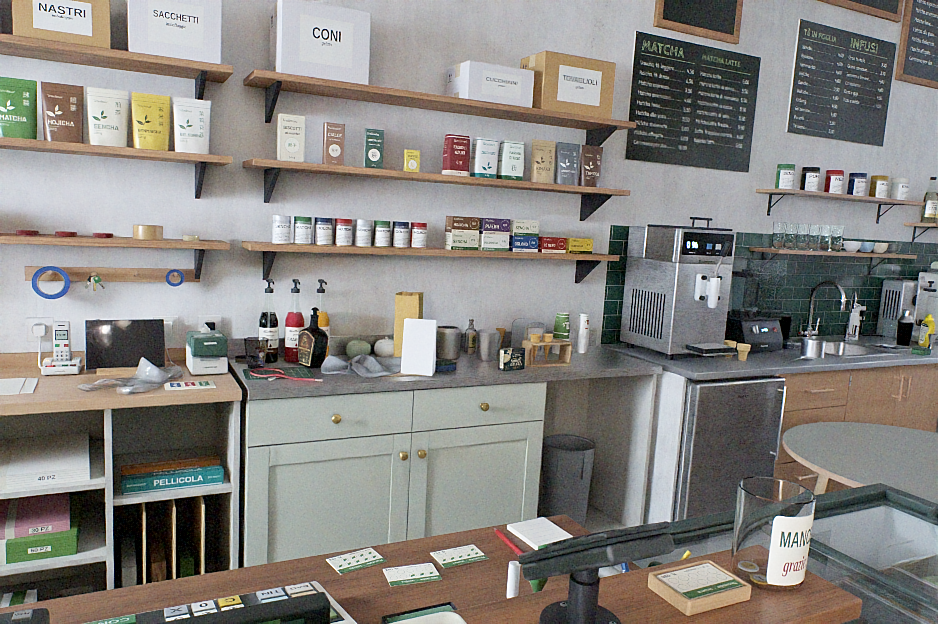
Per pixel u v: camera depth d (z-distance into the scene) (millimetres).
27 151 2359
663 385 3148
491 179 2874
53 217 2420
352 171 2614
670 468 3114
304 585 1016
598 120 3062
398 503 2626
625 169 3461
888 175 4354
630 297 3440
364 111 2844
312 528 2497
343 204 2863
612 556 653
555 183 3143
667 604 816
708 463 3087
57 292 2394
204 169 2438
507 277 3255
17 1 2101
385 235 2820
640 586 853
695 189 3680
